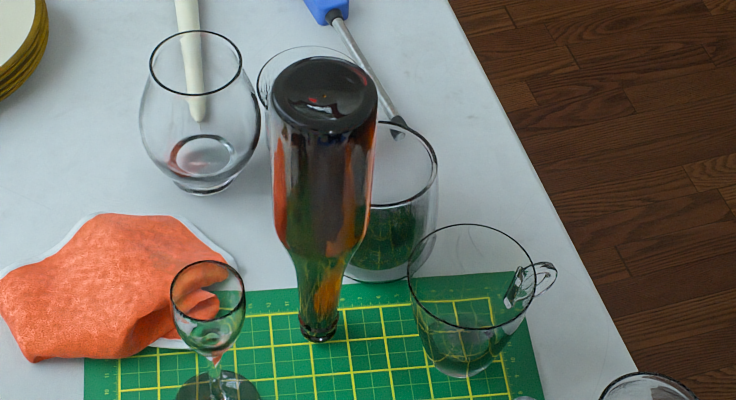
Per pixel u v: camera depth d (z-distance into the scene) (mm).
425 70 1074
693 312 1847
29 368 881
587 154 2026
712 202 1976
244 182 991
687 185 1995
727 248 1921
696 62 2164
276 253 950
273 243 956
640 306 1850
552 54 2162
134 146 1009
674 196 1980
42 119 1022
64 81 1049
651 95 2112
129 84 1050
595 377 895
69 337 872
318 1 1091
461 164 1011
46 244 947
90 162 997
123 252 913
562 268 952
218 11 1107
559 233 972
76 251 926
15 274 906
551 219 981
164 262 910
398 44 1091
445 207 984
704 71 2152
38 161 995
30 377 877
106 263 910
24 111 1027
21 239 948
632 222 1945
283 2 1118
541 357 903
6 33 1031
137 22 1095
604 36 2194
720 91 2124
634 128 2065
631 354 1798
